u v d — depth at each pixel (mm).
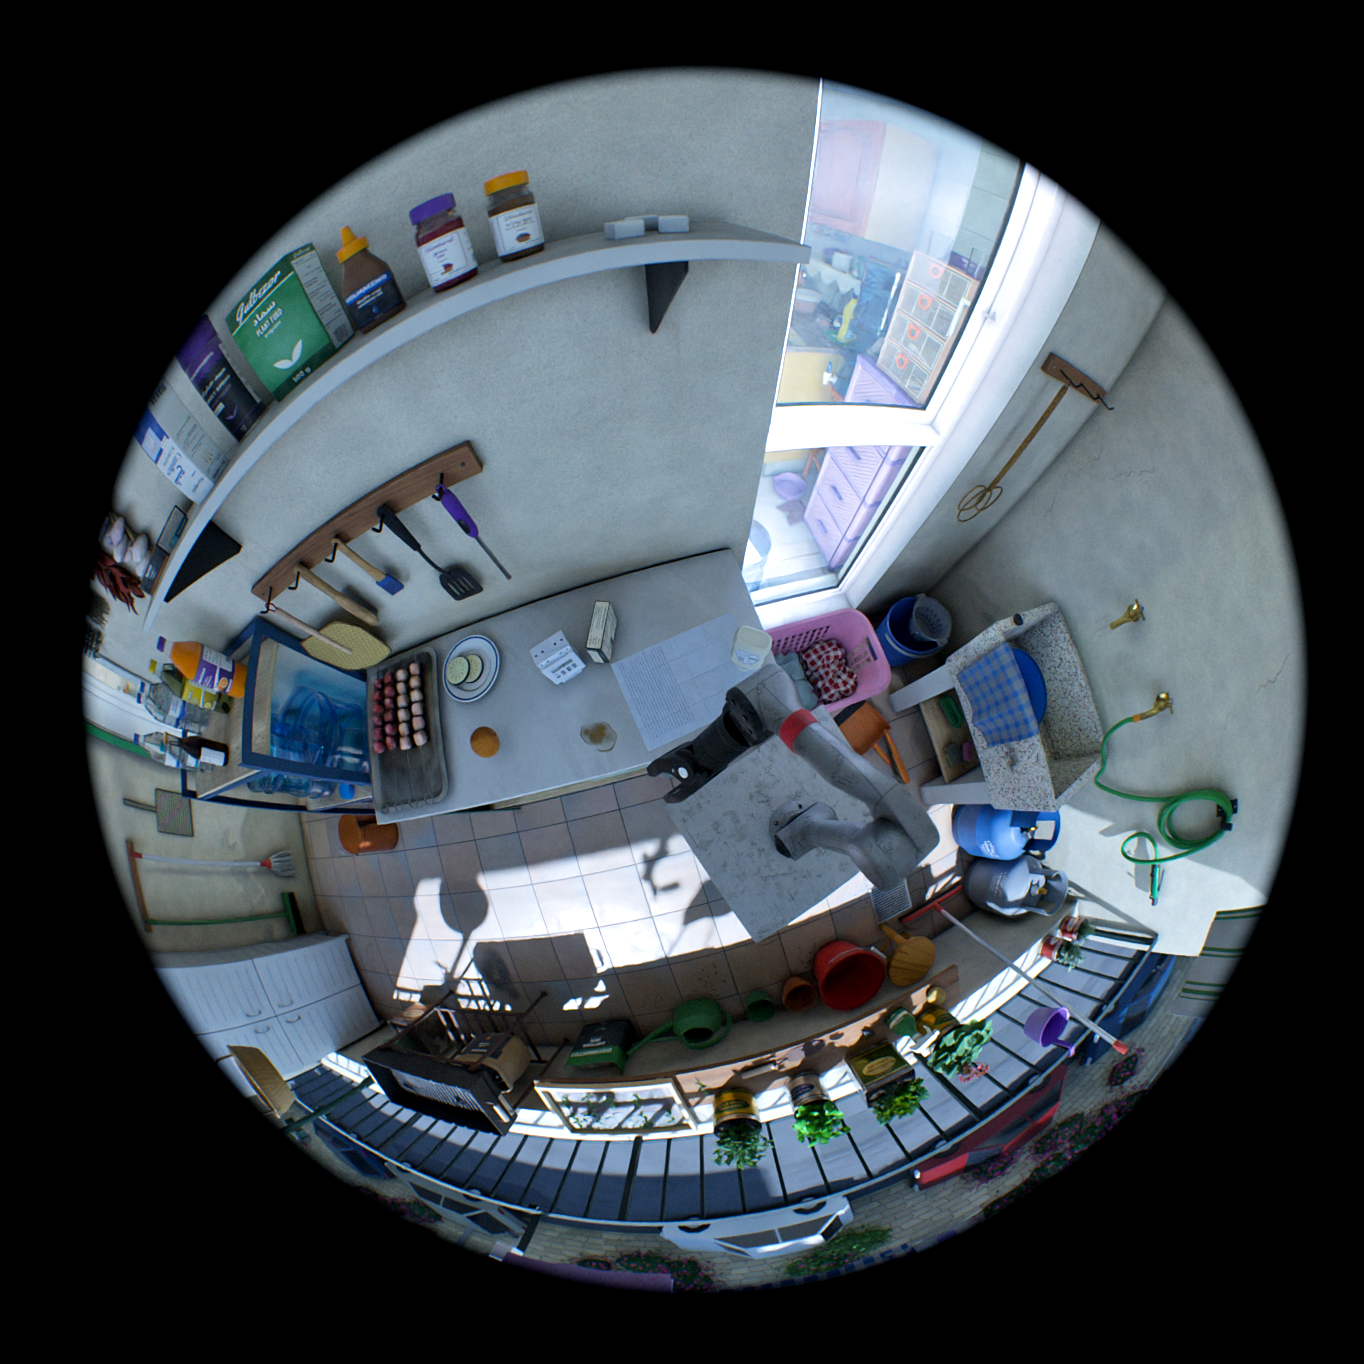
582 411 445
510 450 463
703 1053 1035
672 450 573
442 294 135
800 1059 757
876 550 1325
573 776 747
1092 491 607
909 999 804
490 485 510
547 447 486
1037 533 913
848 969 1294
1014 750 876
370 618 611
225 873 625
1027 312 283
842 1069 729
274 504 284
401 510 449
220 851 650
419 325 133
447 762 749
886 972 1093
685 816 743
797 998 1218
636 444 539
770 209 179
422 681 802
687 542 850
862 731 1616
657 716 783
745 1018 1239
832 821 485
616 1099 693
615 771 752
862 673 1592
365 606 608
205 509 103
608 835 1497
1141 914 452
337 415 251
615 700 793
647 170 114
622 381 416
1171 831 407
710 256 156
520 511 593
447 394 327
